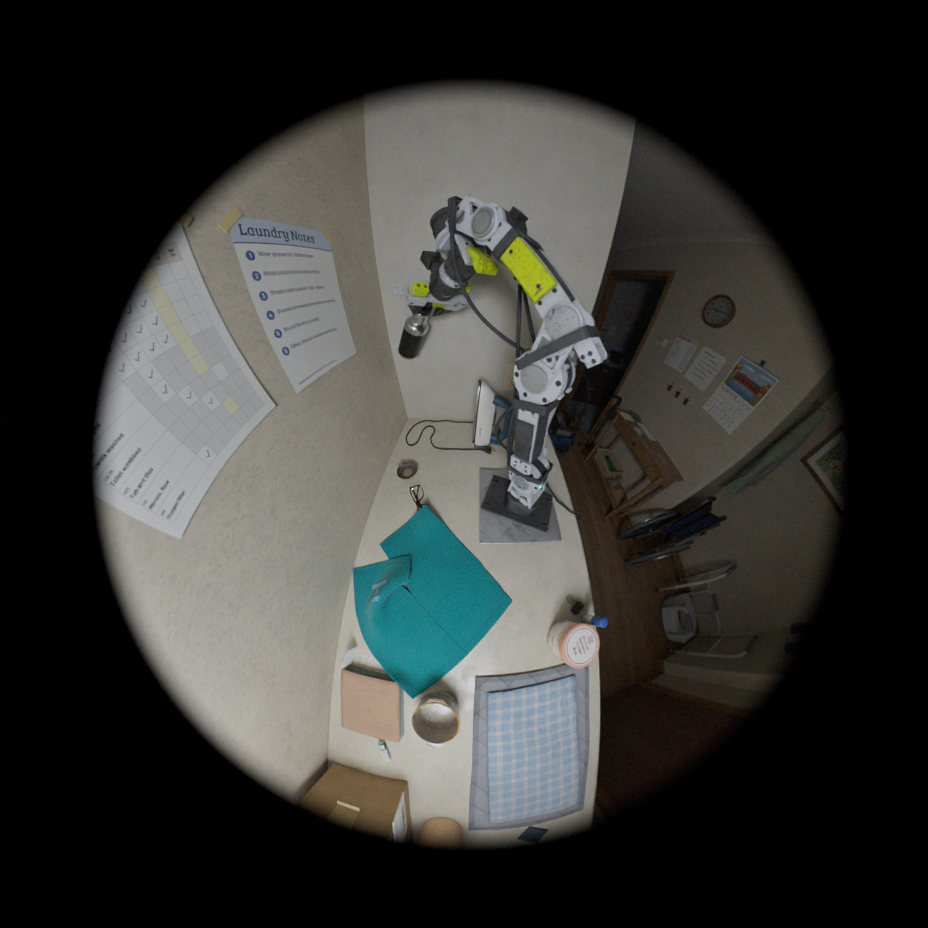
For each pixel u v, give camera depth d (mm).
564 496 535
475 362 565
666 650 535
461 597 347
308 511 248
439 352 537
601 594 967
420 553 411
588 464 1811
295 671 116
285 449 197
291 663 118
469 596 349
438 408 732
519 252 121
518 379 247
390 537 432
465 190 155
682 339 636
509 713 169
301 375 205
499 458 631
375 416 490
